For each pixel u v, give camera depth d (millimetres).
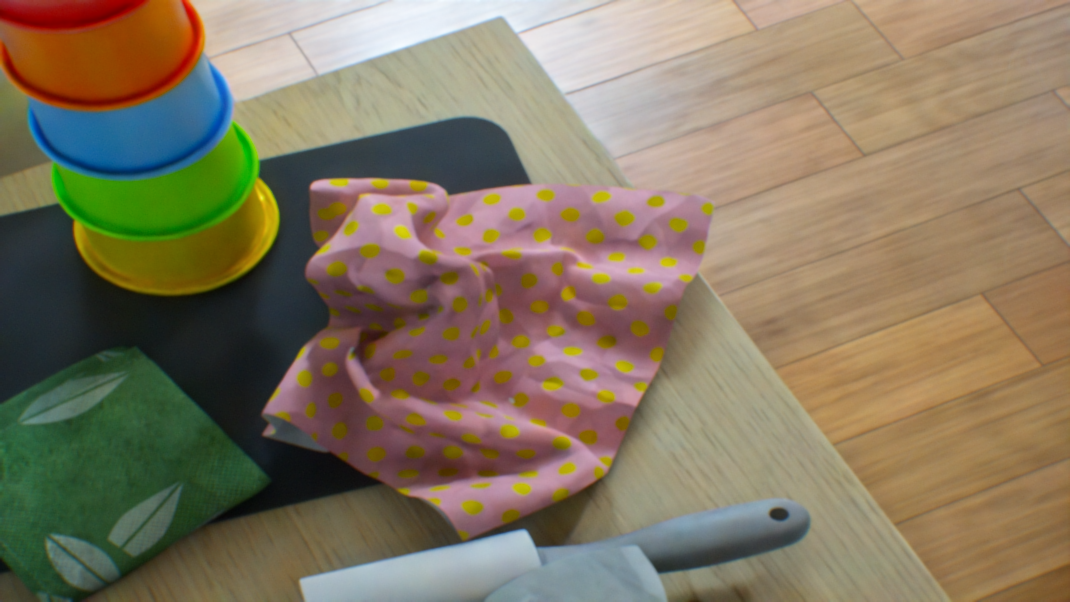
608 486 1020
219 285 1076
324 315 1070
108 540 991
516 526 1010
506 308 1062
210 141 963
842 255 2024
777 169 2079
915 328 1980
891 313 1989
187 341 1064
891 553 998
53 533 994
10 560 987
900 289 2003
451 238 1084
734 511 974
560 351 1048
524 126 1135
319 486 1019
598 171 1118
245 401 1045
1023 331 1975
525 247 1081
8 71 904
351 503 1019
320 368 1000
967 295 1997
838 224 2043
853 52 2153
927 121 2105
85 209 1019
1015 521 1873
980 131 2097
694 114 2117
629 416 1025
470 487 980
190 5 920
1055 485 1890
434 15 2192
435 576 942
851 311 1991
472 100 1145
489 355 1046
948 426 1924
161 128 930
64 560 986
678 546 963
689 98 2127
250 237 1074
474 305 1000
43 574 983
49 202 1116
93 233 1045
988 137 2093
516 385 1038
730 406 1042
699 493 1017
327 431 1008
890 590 988
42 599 979
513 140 1130
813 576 993
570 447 998
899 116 2109
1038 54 2146
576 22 2182
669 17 2183
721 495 1016
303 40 2178
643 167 2084
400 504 1018
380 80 1154
